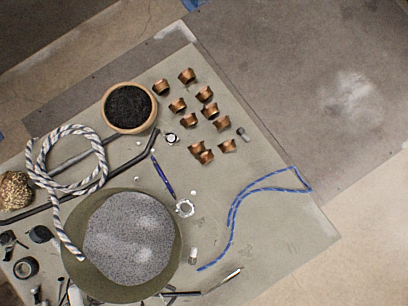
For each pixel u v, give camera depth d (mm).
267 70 1188
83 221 512
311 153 1156
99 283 485
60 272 550
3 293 1118
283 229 560
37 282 548
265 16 1211
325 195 1140
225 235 558
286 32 1204
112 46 1280
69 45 1280
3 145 1236
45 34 1212
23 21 1080
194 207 563
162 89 545
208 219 561
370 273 1189
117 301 454
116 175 569
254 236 558
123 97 527
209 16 1210
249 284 549
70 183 567
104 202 529
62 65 1271
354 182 1145
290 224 560
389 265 1192
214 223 560
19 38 1143
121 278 501
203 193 566
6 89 1260
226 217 561
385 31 1206
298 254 555
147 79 587
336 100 1177
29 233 515
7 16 1016
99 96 1176
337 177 1144
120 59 1191
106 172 543
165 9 1297
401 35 1205
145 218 509
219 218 561
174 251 511
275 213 562
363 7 1216
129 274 499
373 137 1163
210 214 562
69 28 1269
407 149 1239
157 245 511
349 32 1205
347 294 1180
